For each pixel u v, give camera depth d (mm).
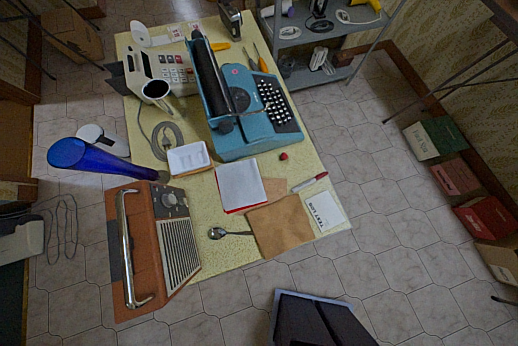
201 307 962
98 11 1560
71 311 940
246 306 970
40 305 944
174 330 928
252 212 382
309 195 419
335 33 918
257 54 549
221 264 369
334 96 1418
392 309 986
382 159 1263
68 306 946
